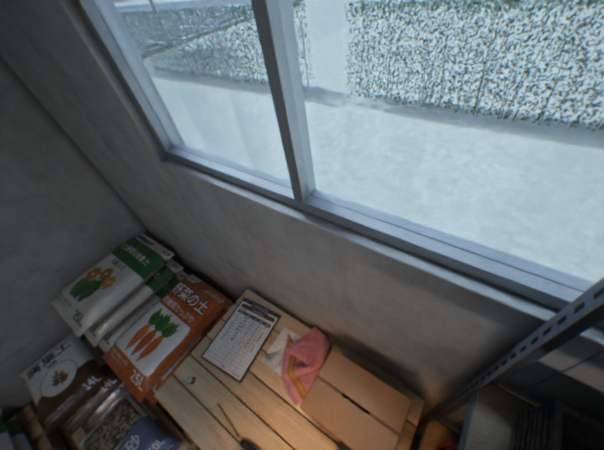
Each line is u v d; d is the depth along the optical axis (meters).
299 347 1.103
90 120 1.060
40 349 1.698
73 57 0.768
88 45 0.681
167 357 1.349
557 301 0.427
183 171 0.870
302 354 1.078
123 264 1.625
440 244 0.517
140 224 1.959
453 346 0.639
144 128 0.855
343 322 0.954
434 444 0.965
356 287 0.720
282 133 0.529
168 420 1.574
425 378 0.868
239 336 1.180
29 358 1.665
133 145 0.971
